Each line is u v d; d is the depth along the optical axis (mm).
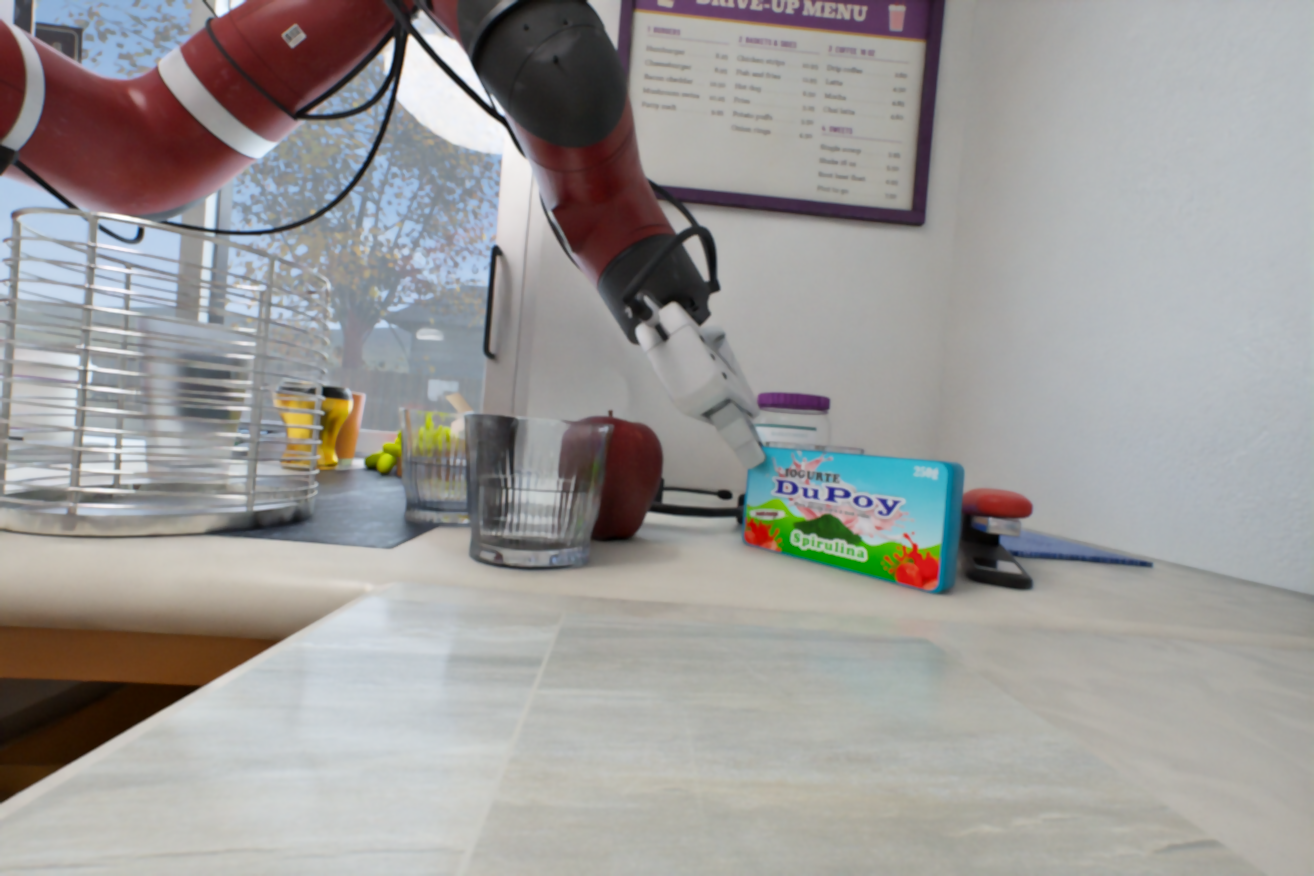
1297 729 175
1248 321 462
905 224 903
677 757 127
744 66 892
